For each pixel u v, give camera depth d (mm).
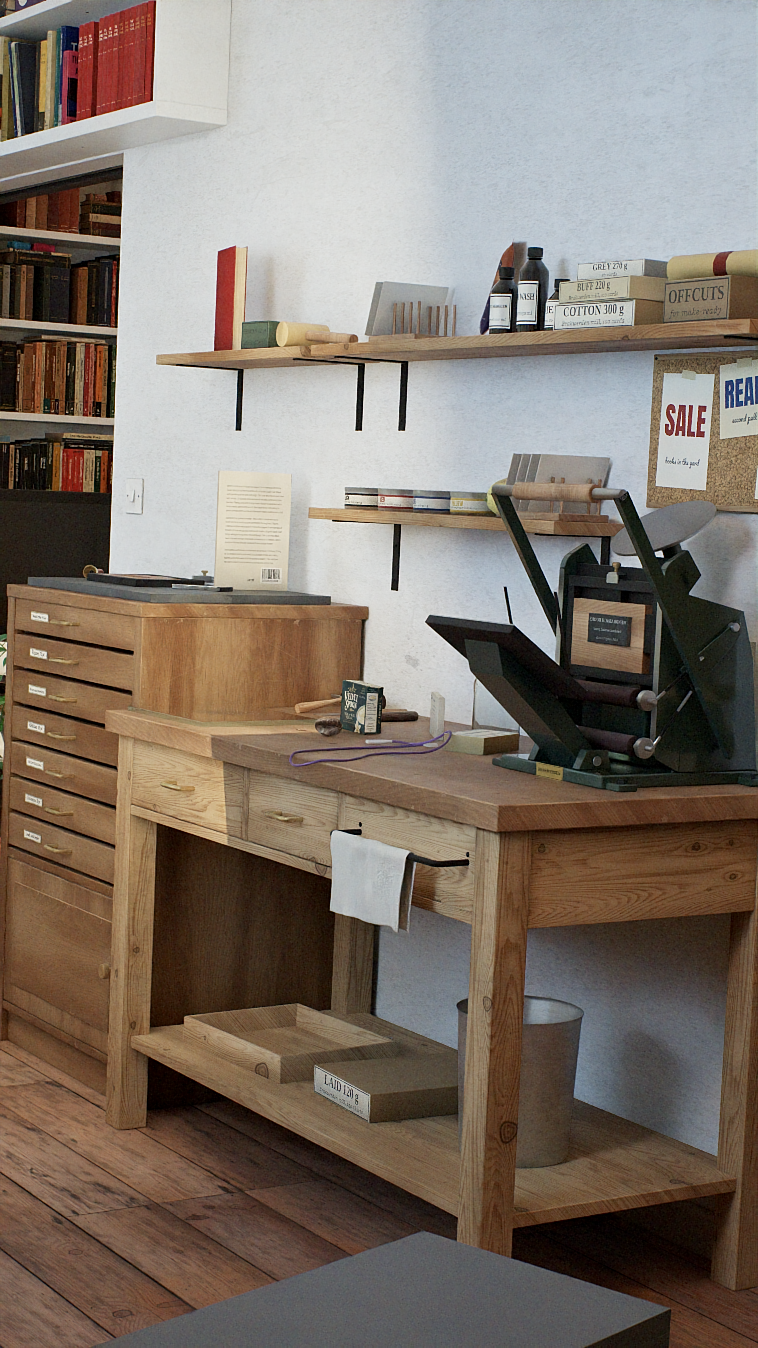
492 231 4271
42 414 7890
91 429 8239
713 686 3548
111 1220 3804
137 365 5542
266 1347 1938
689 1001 3800
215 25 5111
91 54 5353
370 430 4640
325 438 4791
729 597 3710
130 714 4255
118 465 5635
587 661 3652
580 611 3673
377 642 4621
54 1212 3831
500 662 3436
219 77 5128
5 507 7526
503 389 4244
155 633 4390
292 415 4907
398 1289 2093
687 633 3470
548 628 4129
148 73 5100
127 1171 4076
